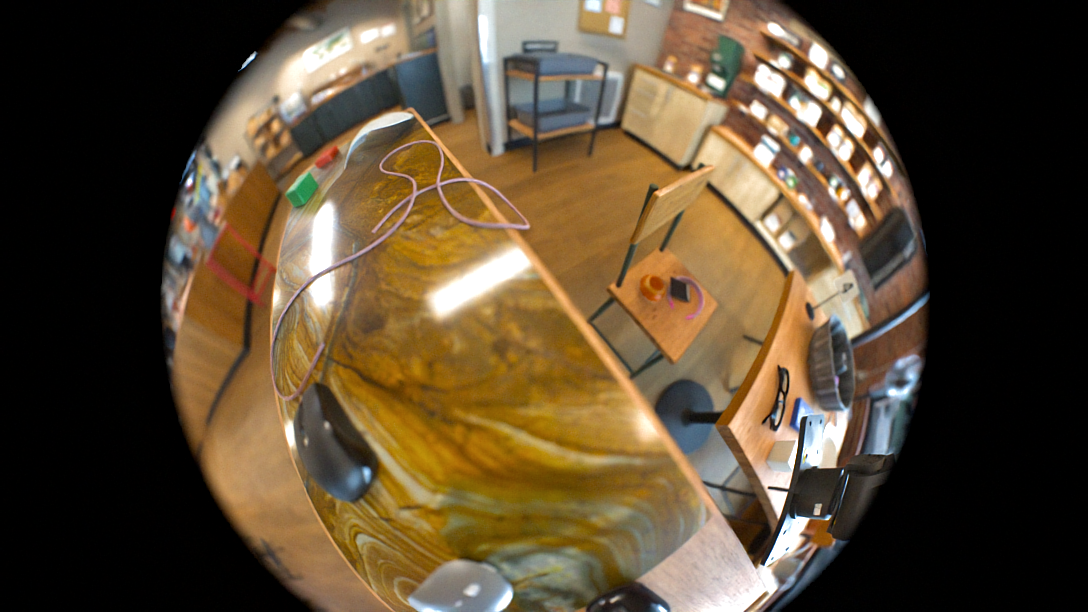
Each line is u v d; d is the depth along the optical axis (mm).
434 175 239
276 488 450
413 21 1037
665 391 986
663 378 1023
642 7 700
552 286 183
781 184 1009
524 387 149
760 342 970
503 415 140
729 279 1296
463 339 160
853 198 492
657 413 940
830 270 856
